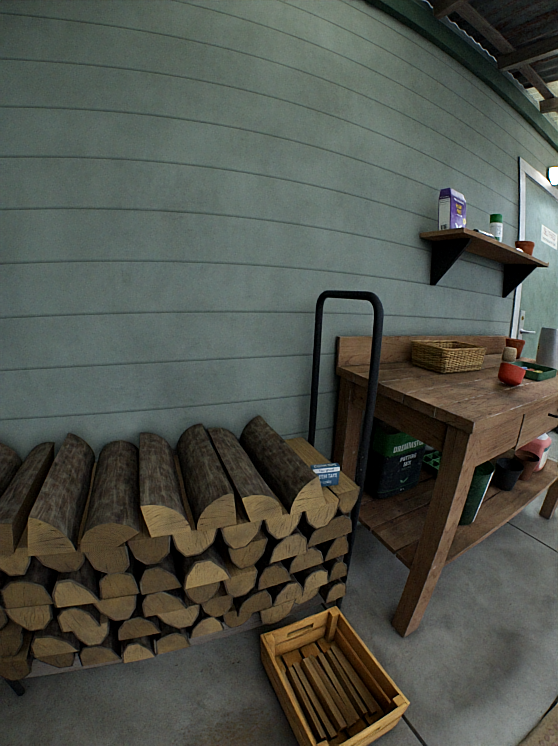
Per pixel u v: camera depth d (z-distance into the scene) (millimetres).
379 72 1002
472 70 1208
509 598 931
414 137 1140
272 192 940
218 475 703
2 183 590
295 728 522
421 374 1079
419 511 1104
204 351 954
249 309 991
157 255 832
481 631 815
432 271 1306
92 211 723
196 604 662
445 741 496
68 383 784
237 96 813
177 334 906
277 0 765
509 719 517
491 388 920
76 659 577
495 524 985
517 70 1317
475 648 755
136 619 595
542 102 1489
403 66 1043
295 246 1015
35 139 601
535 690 575
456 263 1388
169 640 638
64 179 666
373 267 1171
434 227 1280
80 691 559
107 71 632
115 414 864
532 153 1596
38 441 765
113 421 864
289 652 785
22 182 615
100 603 544
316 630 810
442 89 1160
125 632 588
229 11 717
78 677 596
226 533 649
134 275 815
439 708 585
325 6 839
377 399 1002
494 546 1232
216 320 951
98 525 508
